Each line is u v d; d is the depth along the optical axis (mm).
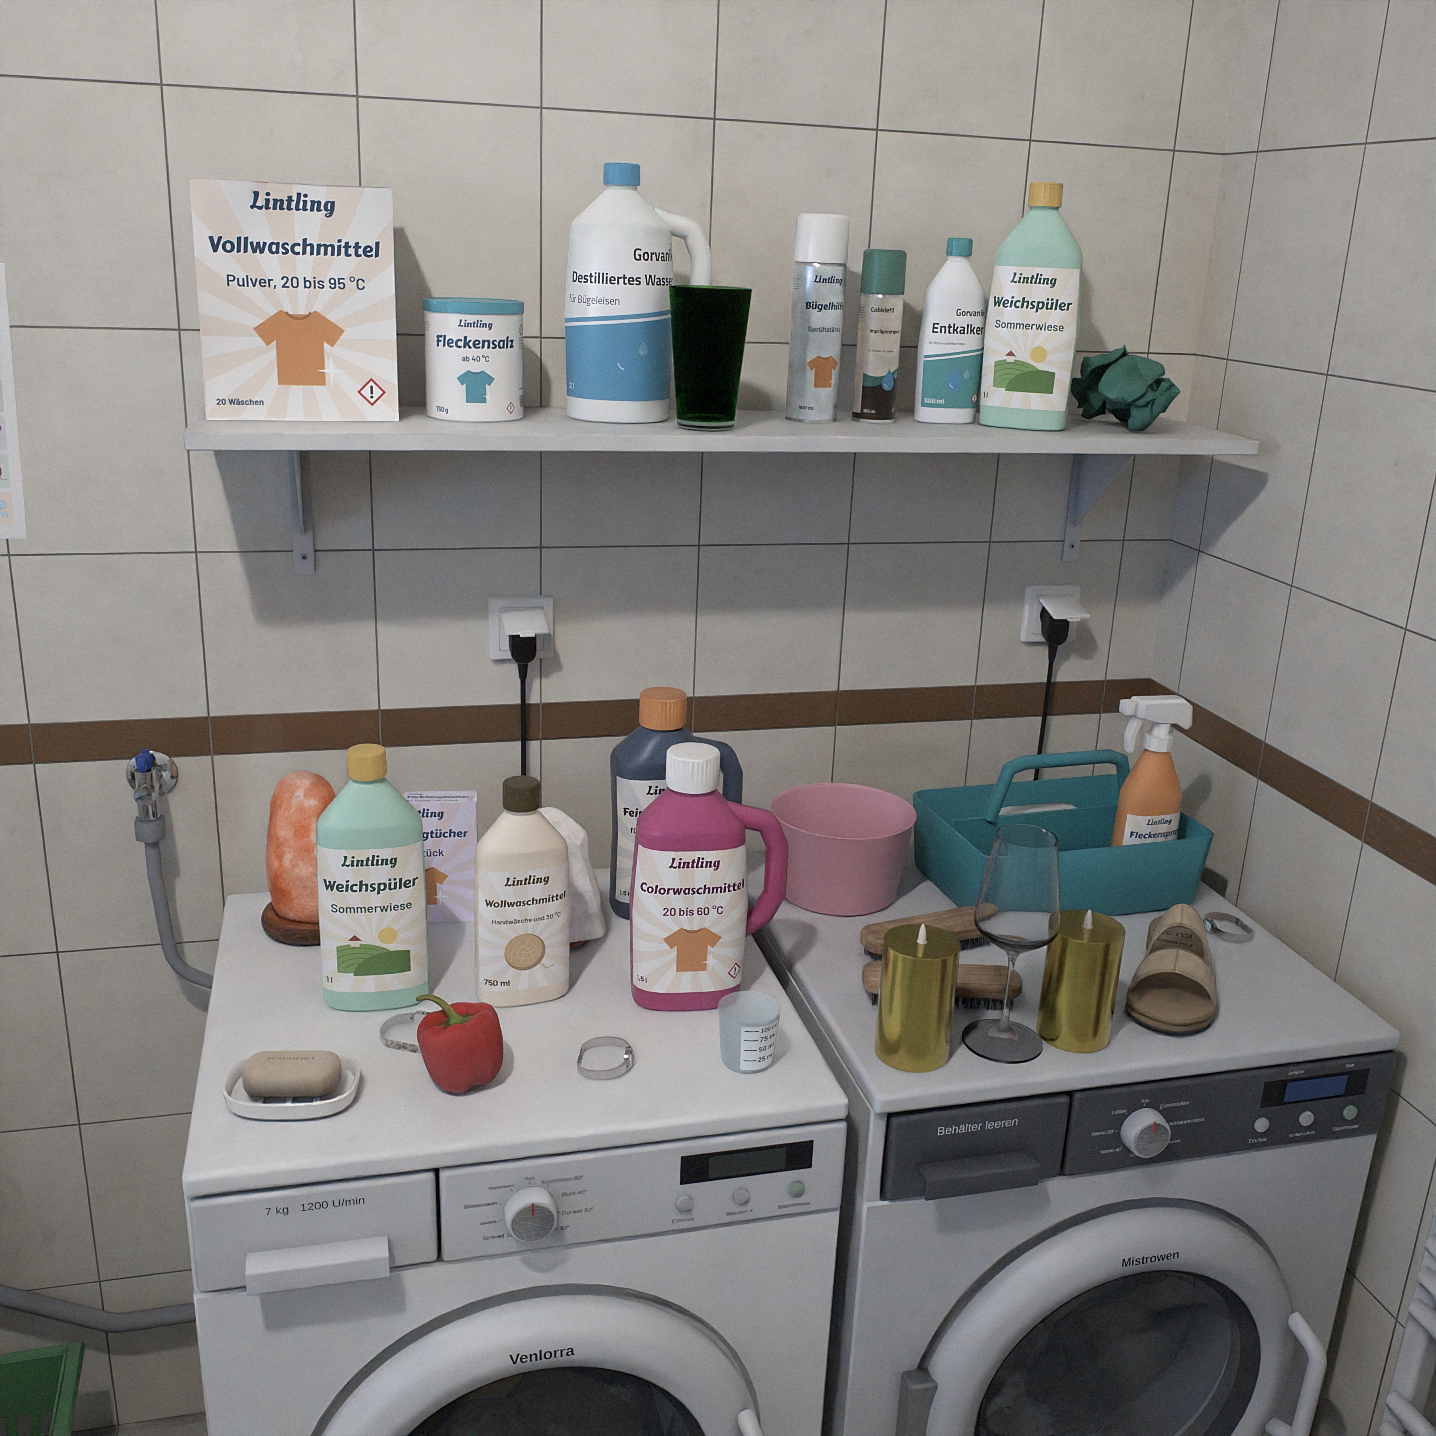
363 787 1382
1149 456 1900
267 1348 1263
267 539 1644
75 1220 1858
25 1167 1816
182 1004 1800
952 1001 1376
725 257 1674
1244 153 1750
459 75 1539
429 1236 1264
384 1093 1312
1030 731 1991
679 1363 1331
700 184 1640
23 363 1520
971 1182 1371
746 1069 1364
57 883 1709
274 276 1420
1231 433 1803
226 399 1447
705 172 1637
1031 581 1915
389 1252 1259
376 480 1654
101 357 1538
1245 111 1744
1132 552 1941
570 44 1557
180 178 1502
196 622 1653
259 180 1522
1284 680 1721
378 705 1741
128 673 1652
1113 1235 1440
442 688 1754
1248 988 1570
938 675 1925
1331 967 1659
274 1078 1265
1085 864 1677
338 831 1381
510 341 1508
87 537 1593
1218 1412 1582
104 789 1688
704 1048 1408
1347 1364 1657
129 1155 1848
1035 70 1696
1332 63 1587
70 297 1511
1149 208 1789
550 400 1676
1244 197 1754
